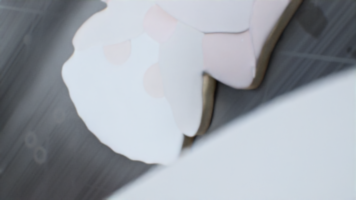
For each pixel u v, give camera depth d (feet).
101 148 0.665
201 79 0.575
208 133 0.599
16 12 0.733
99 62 0.631
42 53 0.711
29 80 0.720
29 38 0.722
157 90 0.595
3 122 0.740
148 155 0.600
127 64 0.614
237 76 0.553
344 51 0.534
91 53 0.637
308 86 0.550
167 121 0.588
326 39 0.542
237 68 0.553
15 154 0.729
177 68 0.583
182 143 0.586
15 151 0.729
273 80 0.567
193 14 0.574
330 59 0.540
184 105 0.579
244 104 0.581
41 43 0.712
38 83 0.713
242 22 0.549
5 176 0.737
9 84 0.736
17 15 0.732
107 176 0.660
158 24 0.594
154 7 0.599
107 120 0.623
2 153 0.740
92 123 0.635
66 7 0.694
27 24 0.724
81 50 0.644
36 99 0.714
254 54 0.545
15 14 0.734
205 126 0.590
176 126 0.584
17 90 0.730
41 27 0.712
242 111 0.582
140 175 0.639
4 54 0.742
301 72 0.553
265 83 0.571
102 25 0.630
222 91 0.593
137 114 0.605
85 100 0.639
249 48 0.548
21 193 0.723
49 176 0.701
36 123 0.713
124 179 0.649
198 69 0.573
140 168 0.639
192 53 0.576
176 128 0.584
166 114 0.589
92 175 0.670
